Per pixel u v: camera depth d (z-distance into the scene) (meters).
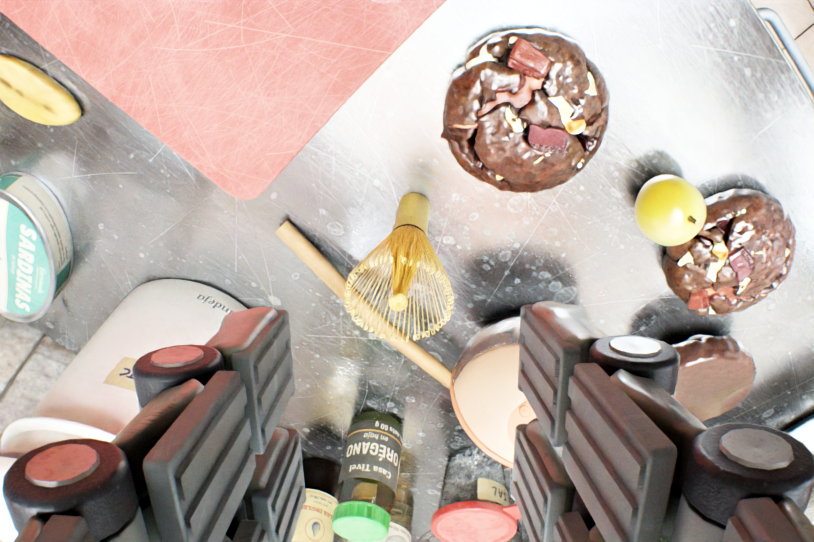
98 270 0.442
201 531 0.063
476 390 0.359
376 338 0.459
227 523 0.070
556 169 0.314
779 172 0.332
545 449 0.109
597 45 0.299
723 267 0.341
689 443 0.062
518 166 0.315
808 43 1.028
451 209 0.378
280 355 0.109
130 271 0.439
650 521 0.059
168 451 0.058
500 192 0.366
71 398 0.321
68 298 0.468
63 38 0.303
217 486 0.068
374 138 0.350
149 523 0.064
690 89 0.307
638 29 0.290
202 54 0.309
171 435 0.062
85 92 0.341
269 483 0.100
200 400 0.072
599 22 0.290
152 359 0.082
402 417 0.521
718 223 0.334
